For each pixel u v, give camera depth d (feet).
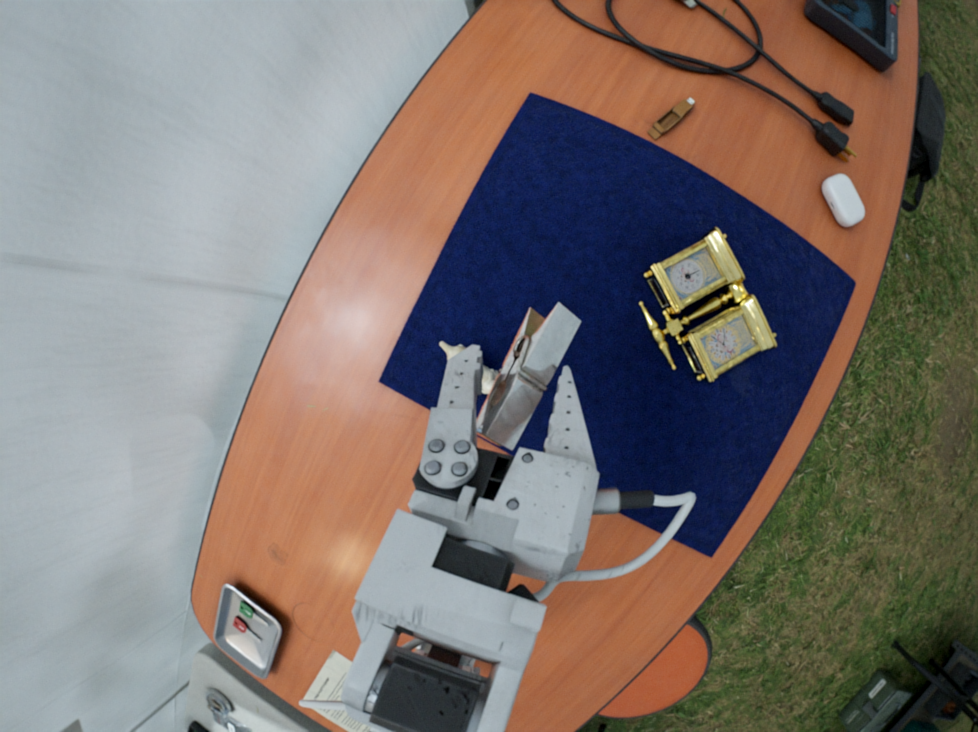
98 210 0.627
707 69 1.169
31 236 0.479
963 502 3.045
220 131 0.841
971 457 3.014
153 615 1.496
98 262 0.696
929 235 3.021
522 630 0.382
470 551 0.445
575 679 1.377
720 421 1.253
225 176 0.955
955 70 2.555
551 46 1.266
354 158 1.462
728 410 1.247
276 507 1.504
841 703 3.377
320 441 1.456
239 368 1.509
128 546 1.191
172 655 1.806
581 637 1.365
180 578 1.670
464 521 0.471
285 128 1.051
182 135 0.738
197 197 0.903
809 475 3.433
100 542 1.018
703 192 1.218
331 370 1.435
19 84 0.275
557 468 0.501
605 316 1.288
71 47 0.333
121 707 1.300
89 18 0.325
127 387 0.965
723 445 1.254
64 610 0.851
